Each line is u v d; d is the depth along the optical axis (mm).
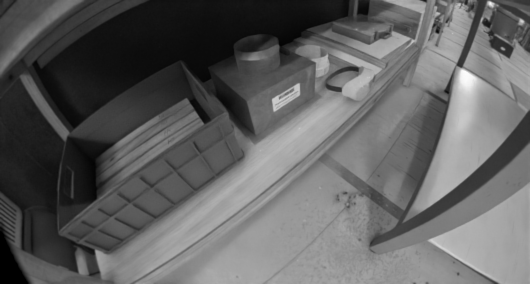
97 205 181
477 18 709
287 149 485
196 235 315
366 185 701
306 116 569
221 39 726
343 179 728
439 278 376
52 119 250
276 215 627
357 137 881
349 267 476
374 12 1268
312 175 747
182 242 298
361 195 666
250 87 462
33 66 163
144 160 397
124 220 243
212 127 327
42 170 243
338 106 598
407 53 899
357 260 493
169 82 525
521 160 98
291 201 668
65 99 312
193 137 304
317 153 491
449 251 294
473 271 342
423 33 906
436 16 1760
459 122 613
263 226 595
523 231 230
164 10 490
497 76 1398
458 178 442
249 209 381
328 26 949
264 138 512
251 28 803
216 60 762
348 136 888
